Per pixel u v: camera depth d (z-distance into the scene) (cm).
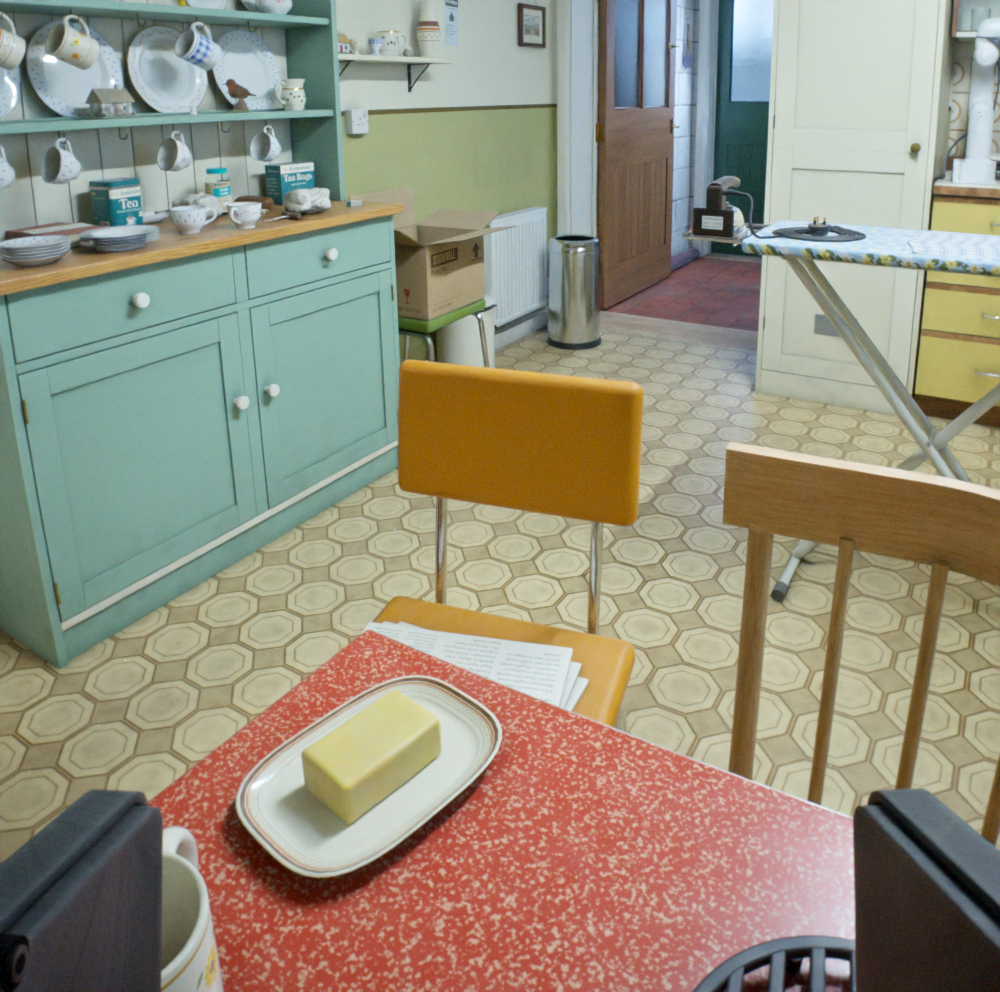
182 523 199.2
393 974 41.7
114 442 180.9
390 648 68.9
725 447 286.3
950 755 148.0
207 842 49.6
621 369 368.9
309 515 239.0
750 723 80.6
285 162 268.7
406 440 120.1
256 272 211.1
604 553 220.6
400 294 278.6
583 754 57.3
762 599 79.8
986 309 286.8
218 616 192.9
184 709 162.0
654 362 378.0
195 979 34.5
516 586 205.9
